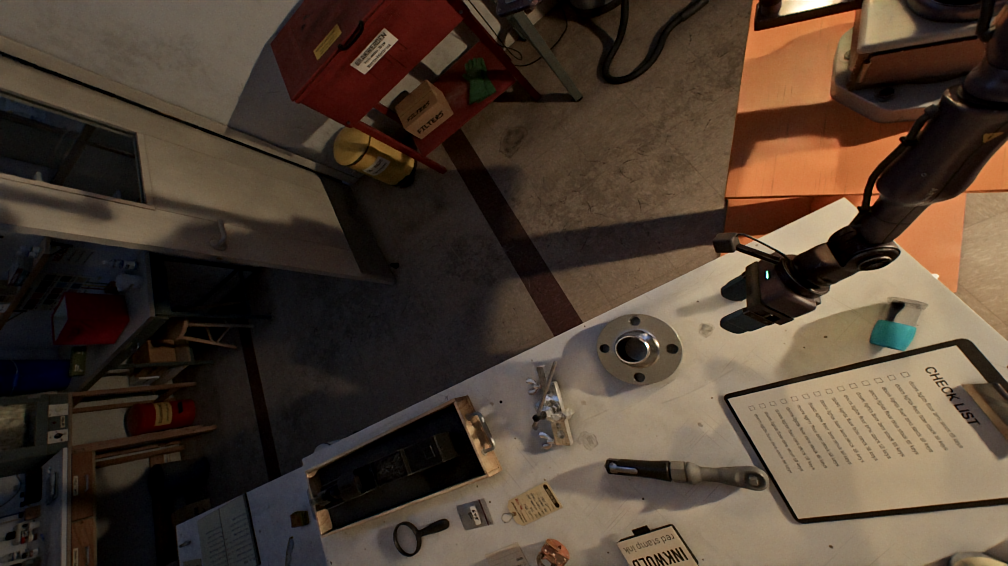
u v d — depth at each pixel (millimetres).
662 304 760
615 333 778
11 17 1417
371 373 2416
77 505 2429
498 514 871
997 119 286
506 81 1932
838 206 643
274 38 1726
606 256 1760
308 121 2226
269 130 2190
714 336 706
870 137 654
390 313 2408
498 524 867
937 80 584
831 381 611
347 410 2477
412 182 2480
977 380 534
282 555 1450
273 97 2028
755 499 642
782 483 624
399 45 1532
